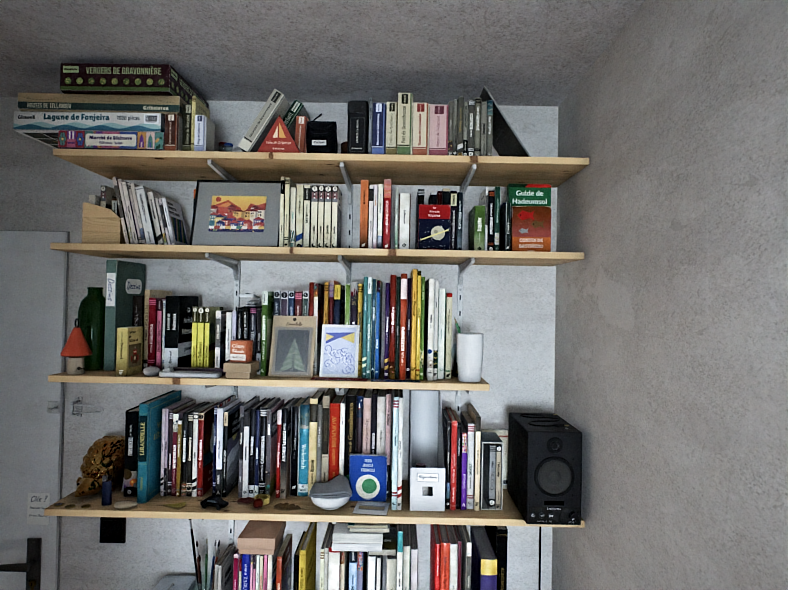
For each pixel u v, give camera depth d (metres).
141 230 1.514
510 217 1.485
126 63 1.449
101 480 1.489
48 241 1.685
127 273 1.567
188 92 1.521
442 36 1.270
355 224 1.698
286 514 1.387
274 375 1.449
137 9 1.178
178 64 1.449
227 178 1.559
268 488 1.493
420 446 1.659
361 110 1.416
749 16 0.772
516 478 1.455
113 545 1.686
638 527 1.090
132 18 1.216
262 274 1.698
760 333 0.736
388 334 1.446
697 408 0.885
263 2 1.140
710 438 0.847
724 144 0.825
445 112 1.418
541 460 1.342
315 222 1.460
